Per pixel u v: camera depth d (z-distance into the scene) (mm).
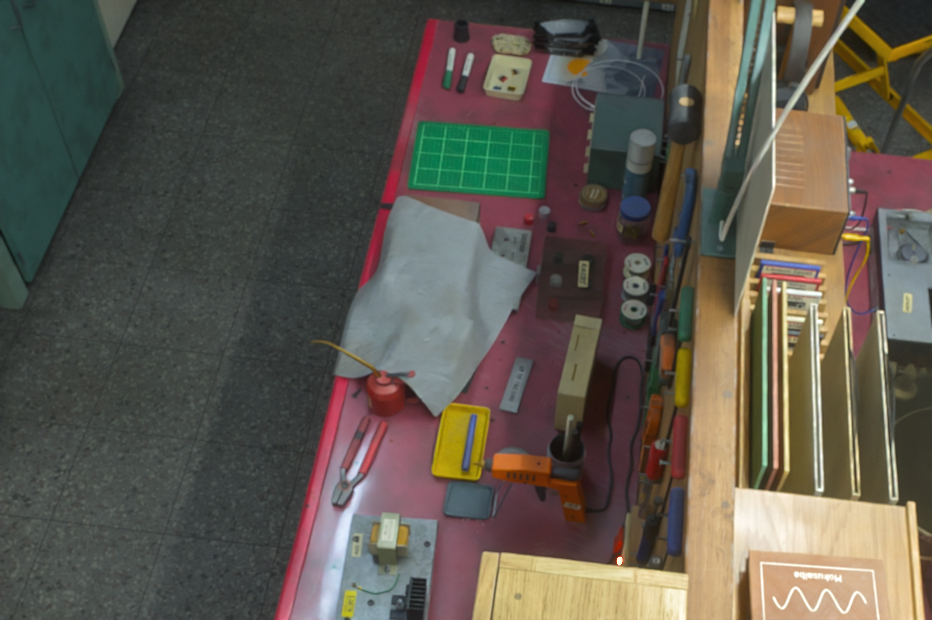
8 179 3139
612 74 2705
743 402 1522
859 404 1622
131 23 4059
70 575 2886
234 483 3052
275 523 2992
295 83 3925
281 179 3673
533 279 2348
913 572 1289
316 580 1957
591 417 2167
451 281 2232
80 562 2907
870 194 2539
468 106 2625
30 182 3264
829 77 2297
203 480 3053
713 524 1231
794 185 1971
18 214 3217
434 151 2534
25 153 3216
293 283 3439
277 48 4020
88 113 3582
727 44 1672
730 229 1463
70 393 3187
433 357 2143
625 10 4220
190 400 3192
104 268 3439
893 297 2253
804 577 1251
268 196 3630
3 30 3023
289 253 3503
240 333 3327
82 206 3572
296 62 3984
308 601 1935
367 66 3988
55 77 3340
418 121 2590
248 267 3465
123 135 3751
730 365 1350
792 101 1167
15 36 3088
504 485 2077
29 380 3205
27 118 3204
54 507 2989
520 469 1918
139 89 3874
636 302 2286
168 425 3143
